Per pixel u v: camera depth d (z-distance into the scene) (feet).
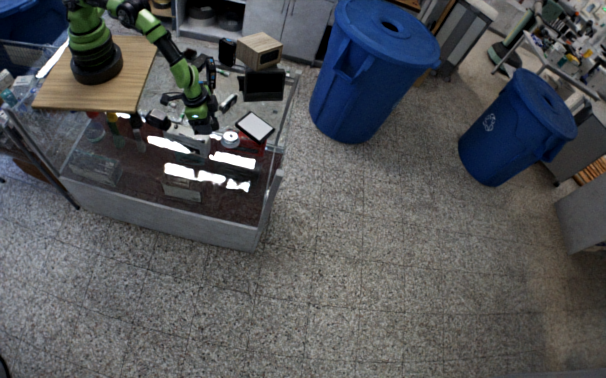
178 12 7.261
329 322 4.916
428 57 5.057
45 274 4.052
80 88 2.598
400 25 5.443
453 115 8.942
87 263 4.401
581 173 9.032
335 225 5.979
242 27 8.119
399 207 6.568
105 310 4.097
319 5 6.671
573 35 13.421
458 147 8.061
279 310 4.853
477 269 6.144
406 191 6.854
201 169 4.292
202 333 4.348
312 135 7.077
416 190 6.942
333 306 5.090
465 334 5.233
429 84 9.509
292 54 8.015
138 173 4.007
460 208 6.981
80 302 4.027
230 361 4.208
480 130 7.136
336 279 5.380
